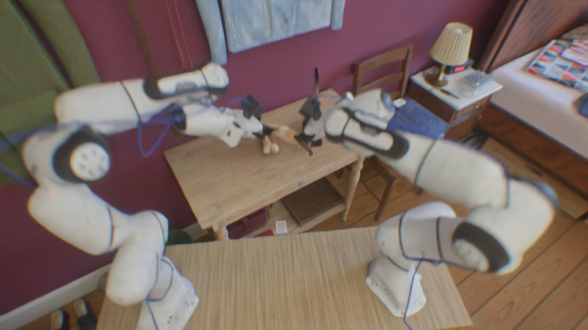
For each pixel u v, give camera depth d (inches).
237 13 41.66
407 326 41.65
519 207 22.44
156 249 33.19
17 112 33.71
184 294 40.73
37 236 51.00
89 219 26.68
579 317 65.09
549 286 69.23
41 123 34.68
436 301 43.86
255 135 41.87
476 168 22.68
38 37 32.52
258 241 49.37
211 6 39.26
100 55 38.91
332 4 50.01
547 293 68.20
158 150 52.94
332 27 52.65
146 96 29.18
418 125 66.58
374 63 65.33
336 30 57.18
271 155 52.63
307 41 55.18
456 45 67.94
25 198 45.68
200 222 43.85
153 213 35.01
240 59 50.14
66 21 32.24
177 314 39.90
